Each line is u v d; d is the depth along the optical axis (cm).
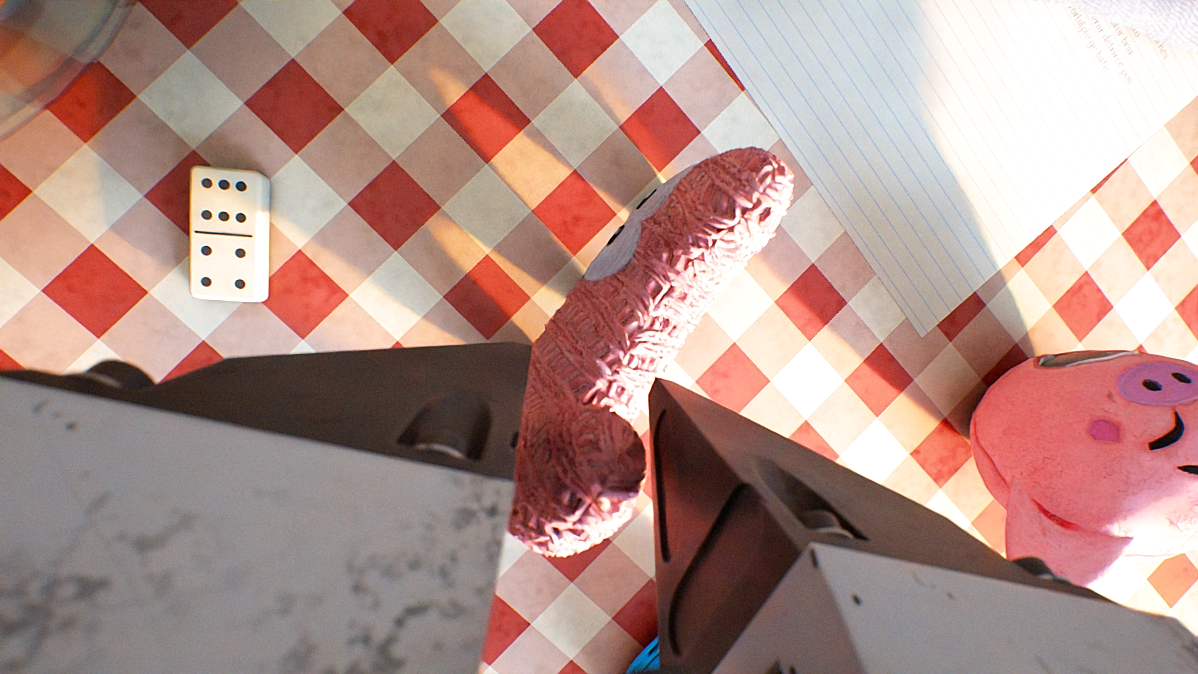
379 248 20.5
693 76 21.7
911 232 23.6
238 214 18.9
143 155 19.1
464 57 20.4
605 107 21.3
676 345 15.2
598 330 14.0
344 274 20.4
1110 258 25.3
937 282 24.0
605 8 21.0
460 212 20.8
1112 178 24.9
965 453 25.0
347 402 5.2
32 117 18.5
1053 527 18.9
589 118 21.2
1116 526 17.8
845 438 24.1
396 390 5.9
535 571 22.5
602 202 21.6
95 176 18.9
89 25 18.5
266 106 19.5
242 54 19.3
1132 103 24.7
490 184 20.9
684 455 8.2
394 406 5.4
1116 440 17.9
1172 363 19.2
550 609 22.7
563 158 21.2
